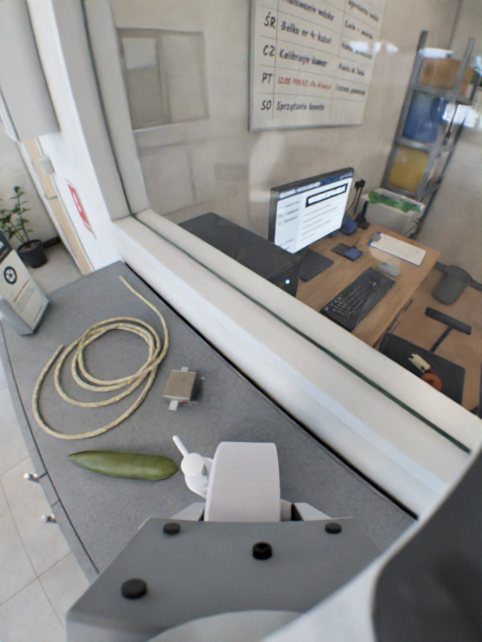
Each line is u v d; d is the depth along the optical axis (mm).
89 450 325
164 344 494
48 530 917
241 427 392
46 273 2242
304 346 350
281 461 359
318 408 343
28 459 1126
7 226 1944
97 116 429
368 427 275
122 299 576
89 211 729
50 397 393
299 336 362
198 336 514
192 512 117
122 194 563
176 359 472
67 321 517
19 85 421
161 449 358
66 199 974
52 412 375
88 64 359
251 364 425
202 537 74
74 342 471
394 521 303
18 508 951
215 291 419
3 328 488
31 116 480
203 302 415
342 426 323
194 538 73
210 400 420
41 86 456
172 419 392
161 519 83
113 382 417
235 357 460
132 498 306
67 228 1508
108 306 557
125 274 642
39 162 825
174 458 351
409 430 272
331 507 317
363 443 309
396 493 319
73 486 304
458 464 244
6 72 386
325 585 51
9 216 2016
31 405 378
